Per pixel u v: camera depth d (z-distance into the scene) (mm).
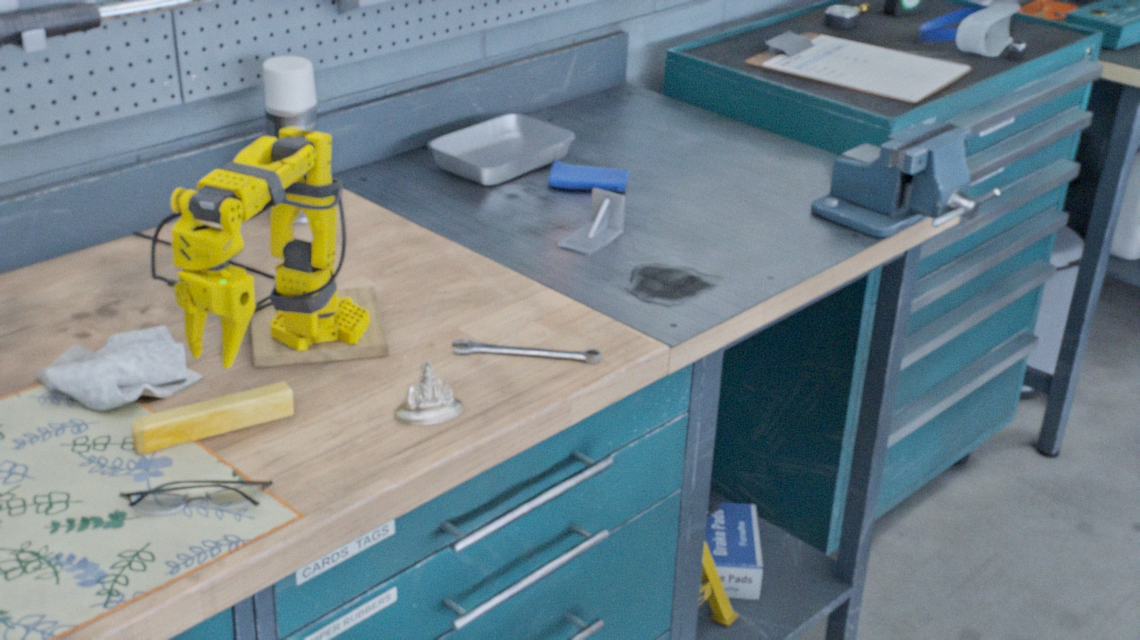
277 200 1375
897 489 2679
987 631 2588
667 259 1834
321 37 1926
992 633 2584
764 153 2177
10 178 1705
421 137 2135
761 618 2299
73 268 1743
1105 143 3980
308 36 1910
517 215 1938
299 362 1560
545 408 1502
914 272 2117
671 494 1838
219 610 1257
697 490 1881
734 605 2325
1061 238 3193
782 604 2332
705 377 1791
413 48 2087
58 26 1606
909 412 2558
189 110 1848
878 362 2183
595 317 1686
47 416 1450
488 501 1552
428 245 1842
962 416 2780
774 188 2057
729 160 2146
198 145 1872
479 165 1998
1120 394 3352
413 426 1460
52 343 1582
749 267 1823
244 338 1608
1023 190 2531
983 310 2579
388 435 1444
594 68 2367
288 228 1497
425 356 1588
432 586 1534
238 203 1323
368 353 1575
